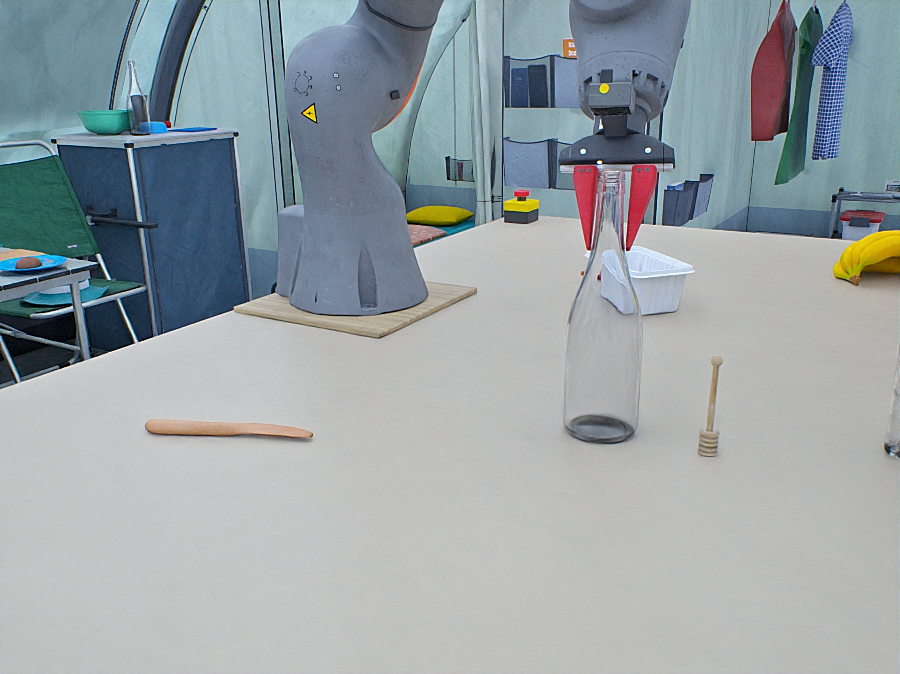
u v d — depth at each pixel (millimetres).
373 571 690
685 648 595
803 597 650
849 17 4170
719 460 870
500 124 3201
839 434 926
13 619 642
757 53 4193
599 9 872
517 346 1228
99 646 610
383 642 606
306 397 1054
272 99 3731
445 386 1081
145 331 3544
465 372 1129
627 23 881
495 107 3201
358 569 694
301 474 856
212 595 664
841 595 652
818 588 660
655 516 766
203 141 3577
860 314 1349
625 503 789
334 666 583
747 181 4815
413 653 594
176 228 3528
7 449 927
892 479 827
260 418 994
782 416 974
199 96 3962
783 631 612
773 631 612
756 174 4849
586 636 609
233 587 674
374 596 658
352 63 1257
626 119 864
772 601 645
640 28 880
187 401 1048
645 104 896
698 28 3548
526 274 1642
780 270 1634
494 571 687
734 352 1187
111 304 3615
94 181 3441
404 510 783
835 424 951
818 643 599
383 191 1346
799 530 741
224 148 3690
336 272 1353
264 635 616
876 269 1586
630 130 887
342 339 1274
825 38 4025
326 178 1316
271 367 1161
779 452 886
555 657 588
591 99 826
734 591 658
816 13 4326
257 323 1360
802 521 755
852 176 4601
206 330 1329
